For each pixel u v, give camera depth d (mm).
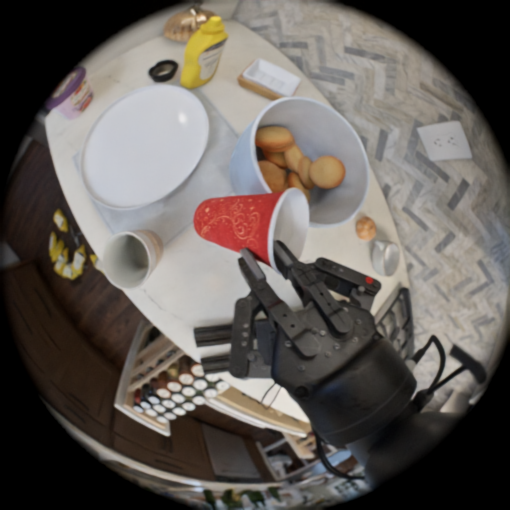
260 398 448
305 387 101
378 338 112
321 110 249
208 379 492
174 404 466
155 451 574
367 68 217
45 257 793
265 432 1726
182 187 323
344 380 79
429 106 174
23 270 500
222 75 300
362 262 485
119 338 1100
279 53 324
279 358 114
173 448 727
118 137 253
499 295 180
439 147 222
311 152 380
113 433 457
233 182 314
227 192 351
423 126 227
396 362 80
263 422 751
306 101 229
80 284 957
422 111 200
